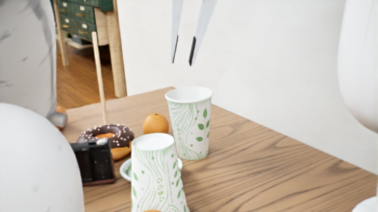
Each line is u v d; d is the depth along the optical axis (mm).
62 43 4754
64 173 179
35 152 171
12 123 173
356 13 276
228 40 956
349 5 283
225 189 664
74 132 918
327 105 756
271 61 853
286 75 826
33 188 166
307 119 804
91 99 3648
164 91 1145
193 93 789
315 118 787
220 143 820
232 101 994
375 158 695
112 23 3456
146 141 585
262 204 619
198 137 747
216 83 1033
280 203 619
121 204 643
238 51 935
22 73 244
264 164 731
